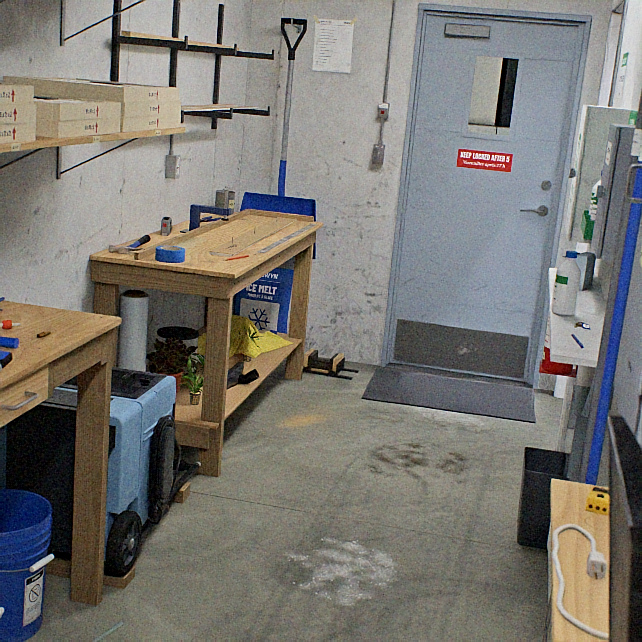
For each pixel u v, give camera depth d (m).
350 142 5.679
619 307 2.224
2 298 2.961
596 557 1.550
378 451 4.557
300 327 5.432
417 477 4.297
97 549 3.029
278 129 5.752
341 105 5.646
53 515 3.181
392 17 5.462
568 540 1.660
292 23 5.433
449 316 5.825
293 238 4.782
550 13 5.293
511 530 3.862
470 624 3.161
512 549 3.703
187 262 3.985
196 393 4.245
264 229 4.888
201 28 4.880
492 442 4.805
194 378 4.228
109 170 4.047
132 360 4.179
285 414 4.936
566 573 1.545
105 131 2.964
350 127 5.661
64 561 3.247
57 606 3.052
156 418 3.355
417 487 4.191
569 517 1.751
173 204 4.828
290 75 5.528
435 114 5.598
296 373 5.494
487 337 5.802
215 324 3.970
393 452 4.561
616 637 1.038
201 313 5.491
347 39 5.559
